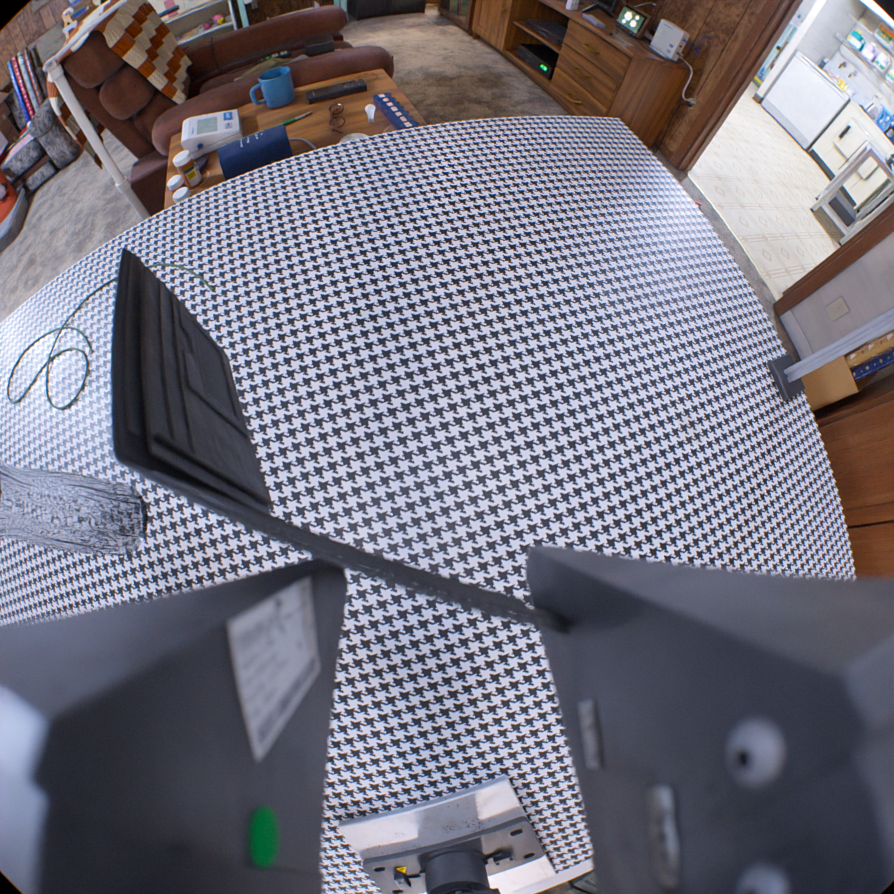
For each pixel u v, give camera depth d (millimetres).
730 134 1870
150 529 354
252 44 890
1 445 344
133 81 530
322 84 745
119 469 363
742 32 715
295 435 389
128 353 94
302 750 52
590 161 516
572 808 323
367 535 375
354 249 440
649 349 444
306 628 65
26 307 391
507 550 382
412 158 484
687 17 880
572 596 68
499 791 315
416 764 328
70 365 381
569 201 487
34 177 1231
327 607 82
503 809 310
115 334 90
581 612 63
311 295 423
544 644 86
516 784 329
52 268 1230
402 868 274
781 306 1424
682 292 471
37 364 375
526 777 331
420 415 403
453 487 391
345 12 947
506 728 343
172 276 417
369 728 333
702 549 398
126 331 96
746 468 424
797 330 1388
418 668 352
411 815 302
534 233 467
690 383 440
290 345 408
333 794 311
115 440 76
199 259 425
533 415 413
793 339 1431
